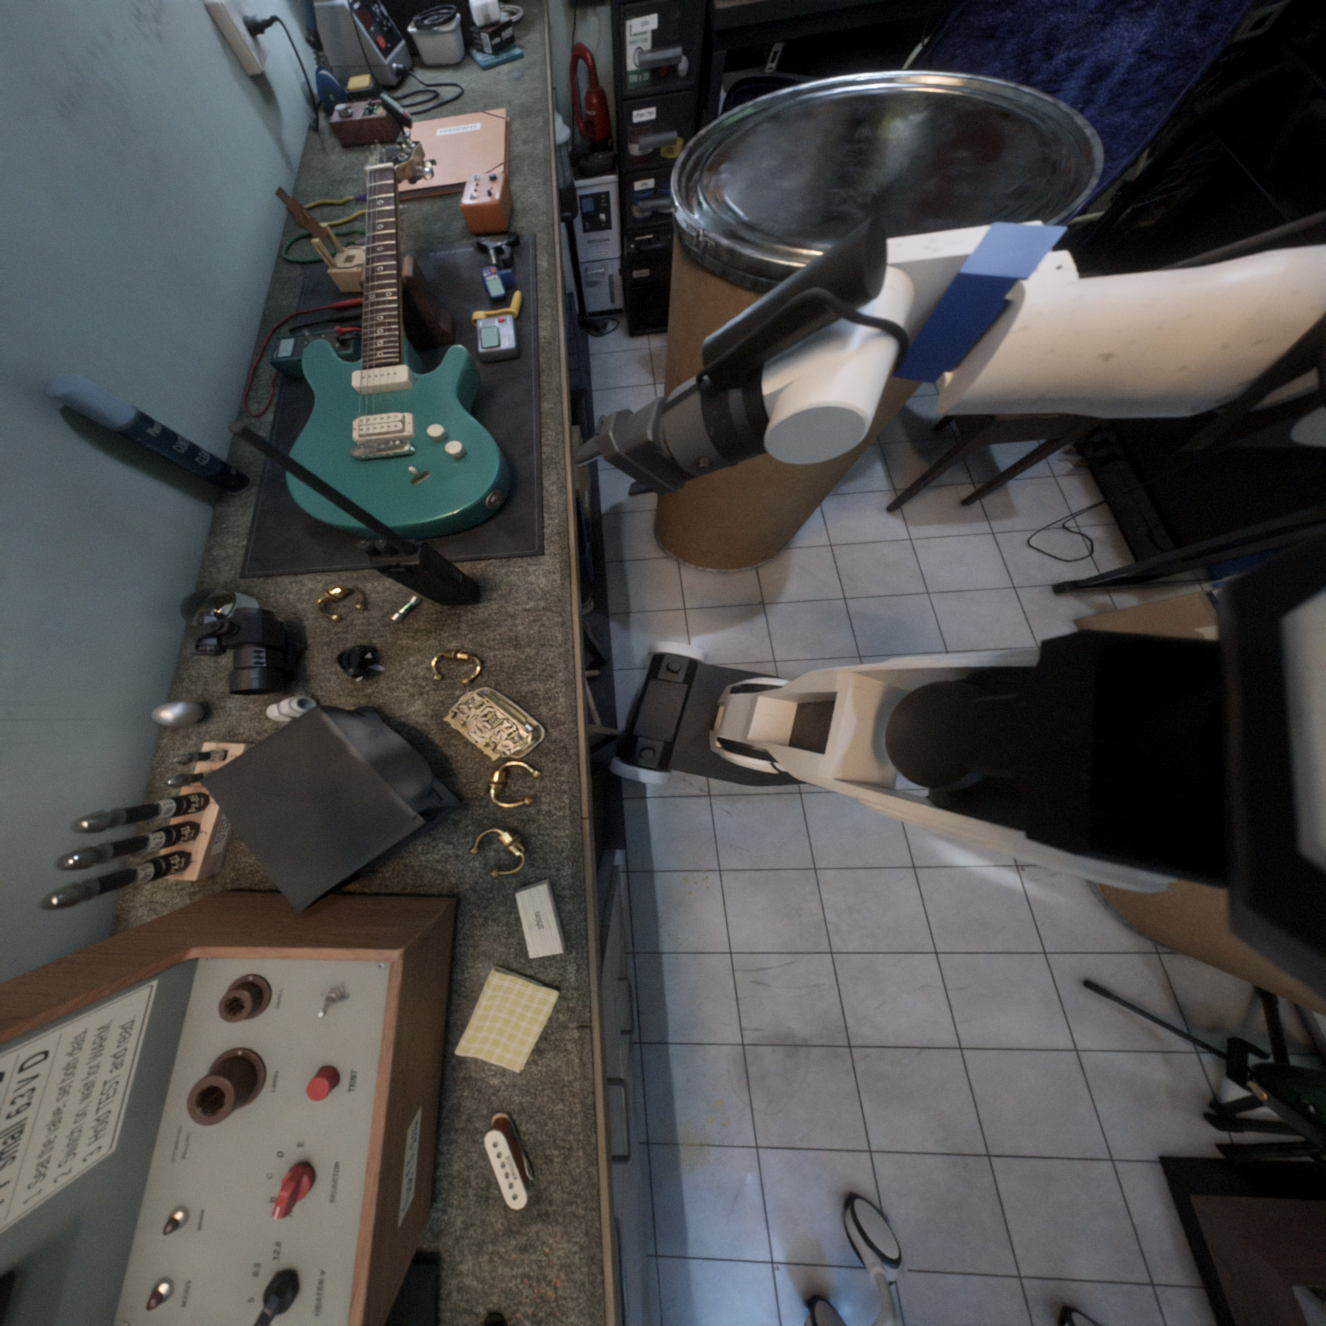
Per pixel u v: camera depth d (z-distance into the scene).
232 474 0.521
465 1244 0.312
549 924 0.358
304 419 0.569
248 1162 0.268
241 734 0.448
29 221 0.394
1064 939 0.962
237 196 0.626
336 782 0.345
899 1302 0.822
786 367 0.214
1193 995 0.913
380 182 0.507
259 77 0.690
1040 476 1.299
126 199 0.477
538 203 0.663
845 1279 0.837
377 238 0.496
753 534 1.037
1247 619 0.092
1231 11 0.553
